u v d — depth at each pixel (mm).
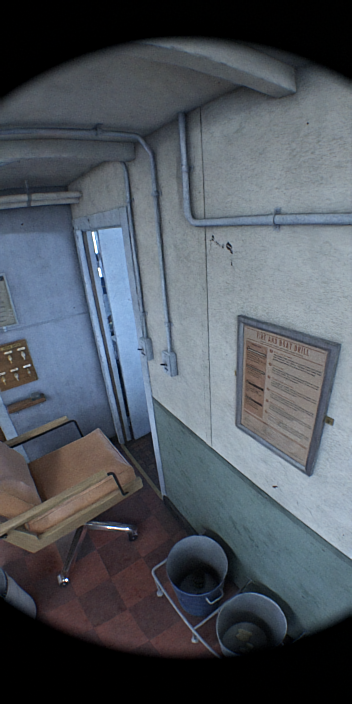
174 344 1187
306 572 907
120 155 962
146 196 1018
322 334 617
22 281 1752
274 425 821
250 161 621
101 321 2106
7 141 737
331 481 712
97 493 1465
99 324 2116
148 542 1744
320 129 472
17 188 1556
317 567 851
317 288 593
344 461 661
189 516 1713
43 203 1501
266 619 1138
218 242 793
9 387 1884
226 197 717
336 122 443
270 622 1112
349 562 721
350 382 594
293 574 977
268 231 648
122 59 410
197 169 762
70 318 2027
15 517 1127
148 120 759
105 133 777
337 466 683
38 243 1738
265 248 671
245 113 583
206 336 975
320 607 891
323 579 840
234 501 1178
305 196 547
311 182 526
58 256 1842
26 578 1484
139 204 1075
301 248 594
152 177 918
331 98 429
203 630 1242
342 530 722
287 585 1034
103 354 2218
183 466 1524
